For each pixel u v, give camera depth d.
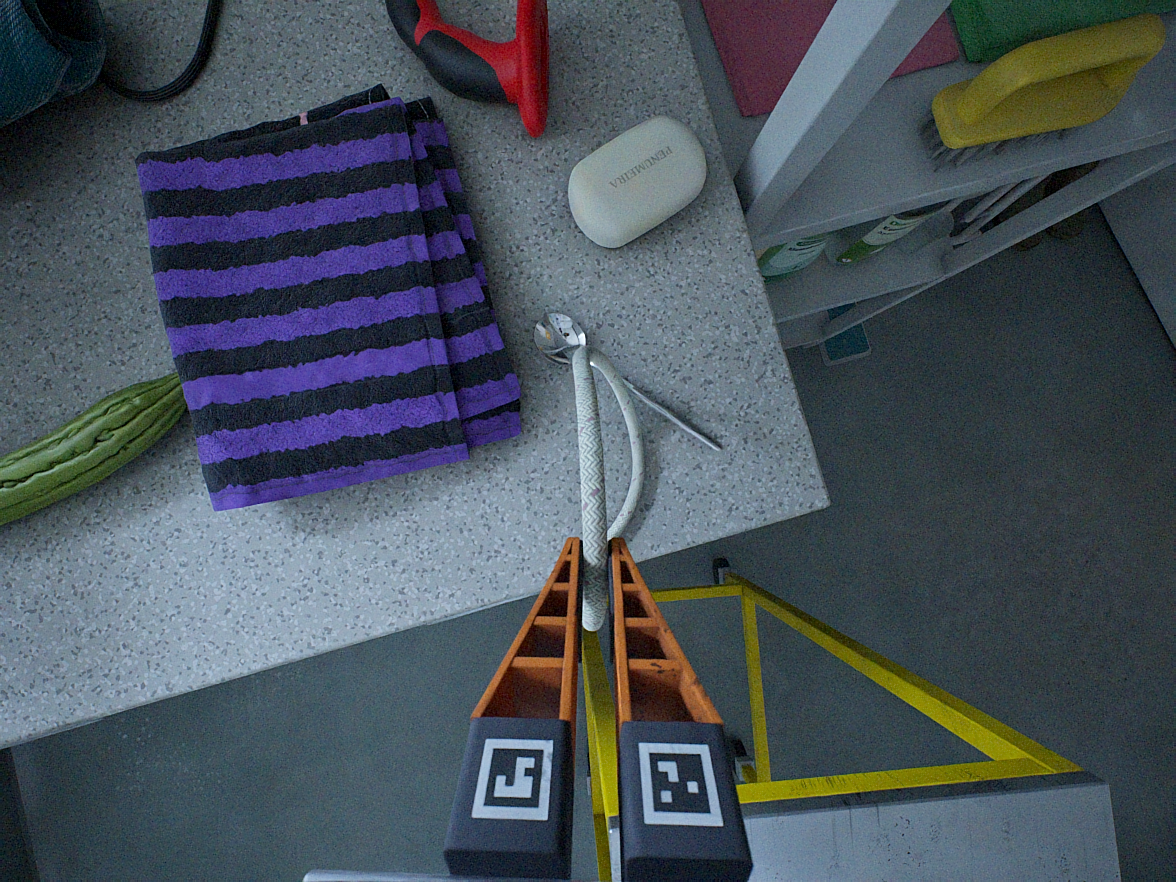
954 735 1.197
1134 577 1.230
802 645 1.200
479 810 0.084
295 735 1.157
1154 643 1.223
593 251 0.316
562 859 0.080
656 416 0.311
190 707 1.154
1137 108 0.417
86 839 1.133
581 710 1.177
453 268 0.287
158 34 0.316
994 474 1.235
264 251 0.279
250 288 0.277
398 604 0.301
